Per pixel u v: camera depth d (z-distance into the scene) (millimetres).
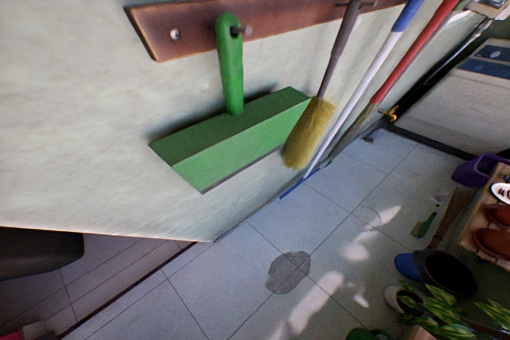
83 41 126
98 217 273
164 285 1010
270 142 356
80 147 179
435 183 1458
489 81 1171
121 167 230
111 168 221
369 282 1015
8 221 189
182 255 1111
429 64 1221
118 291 992
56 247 972
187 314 927
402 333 867
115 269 1063
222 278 1031
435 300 690
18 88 124
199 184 302
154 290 995
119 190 258
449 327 595
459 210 1271
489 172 1453
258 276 1036
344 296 974
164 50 150
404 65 566
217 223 791
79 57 131
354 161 1619
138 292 989
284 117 278
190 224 570
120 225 327
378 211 1299
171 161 191
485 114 1299
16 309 943
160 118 212
